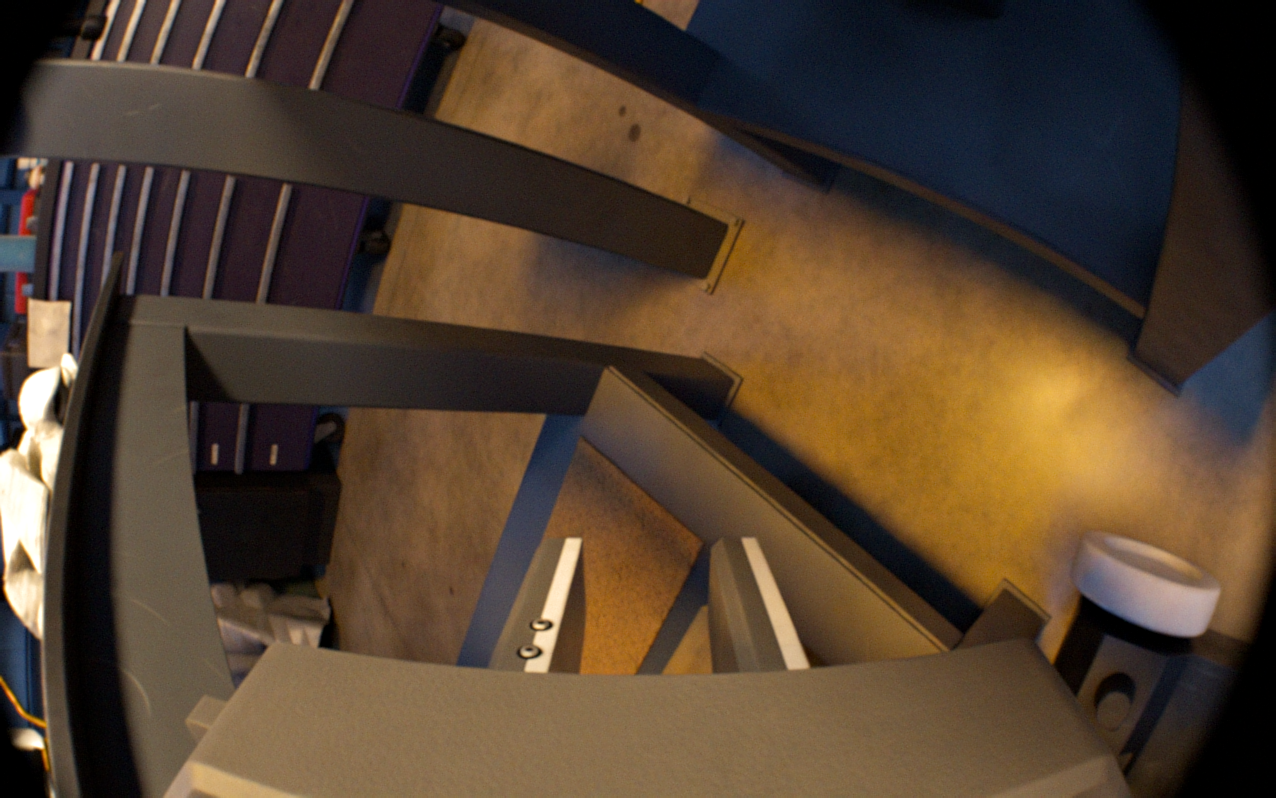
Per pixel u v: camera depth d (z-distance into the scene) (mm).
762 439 927
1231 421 411
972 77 399
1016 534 635
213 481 1896
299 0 1234
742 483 619
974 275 682
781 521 583
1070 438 587
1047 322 609
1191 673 327
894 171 470
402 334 602
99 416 287
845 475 823
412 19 1474
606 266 1187
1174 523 469
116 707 157
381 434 1965
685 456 674
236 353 474
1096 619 421
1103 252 333
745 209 952
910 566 742
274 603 2310
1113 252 326
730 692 56
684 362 924
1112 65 296
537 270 1350
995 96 386
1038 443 619
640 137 1127
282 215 1560
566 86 1305
